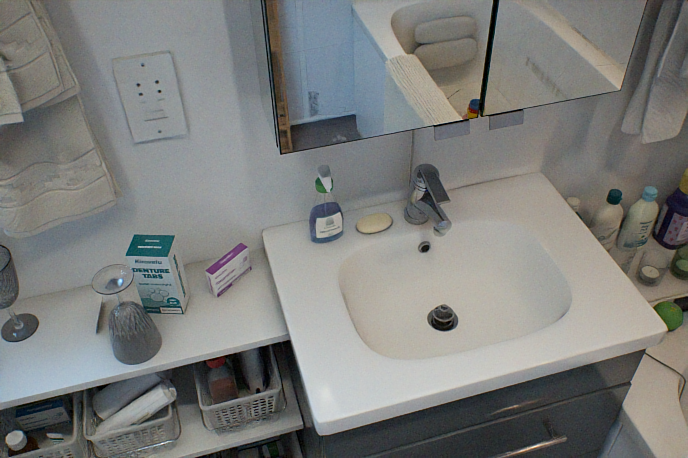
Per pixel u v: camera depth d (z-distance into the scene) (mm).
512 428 1209
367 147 1245
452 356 1076
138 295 1252
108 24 963
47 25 867
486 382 1049
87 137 1021
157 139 1109
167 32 995
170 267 1131
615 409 1279
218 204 1235
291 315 1143
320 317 1138
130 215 1196
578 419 1262
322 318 1136
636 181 1531
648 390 1314
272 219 1297
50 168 1038
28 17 843
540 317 1248
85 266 1244
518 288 1310
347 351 1086
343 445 1086
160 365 1140
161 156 1133
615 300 1152
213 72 1058
